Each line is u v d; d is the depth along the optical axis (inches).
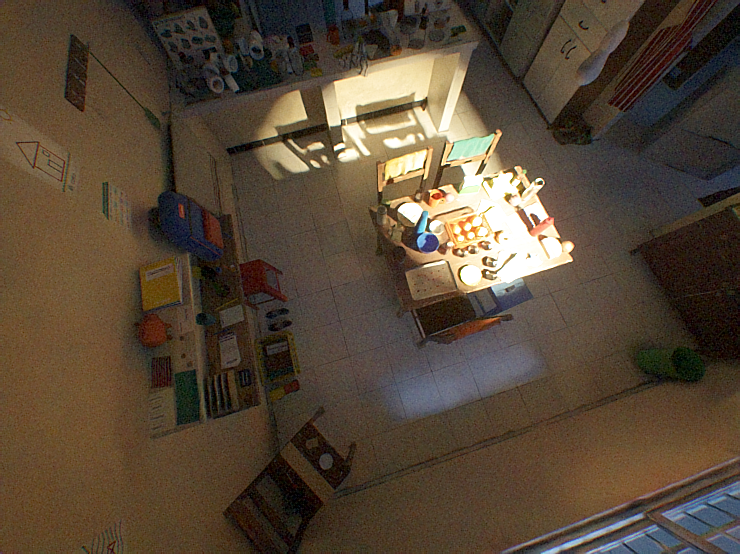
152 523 36.78
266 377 84.02
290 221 104.16
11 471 24.92
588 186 106.06
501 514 49.46
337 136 101.91
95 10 55.19
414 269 66.03
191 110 75.55
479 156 77.77
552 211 103.04
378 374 86.72
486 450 75.38
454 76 92.04
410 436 81.19
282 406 84.47
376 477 78.18
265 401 81.60
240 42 77.17
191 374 42.59
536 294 93.45
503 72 125.65
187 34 74.54
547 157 110.61
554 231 68.50
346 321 92.08
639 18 76.39
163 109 71.49
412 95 113.77
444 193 72.55
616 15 78.53
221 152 105.68
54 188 36.81
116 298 41.67
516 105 119.37
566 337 88.87
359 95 106.56
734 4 67.32
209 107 76.28
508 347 88.34
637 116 116.26
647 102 118.57
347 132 116.71
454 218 66.96
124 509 33.79
